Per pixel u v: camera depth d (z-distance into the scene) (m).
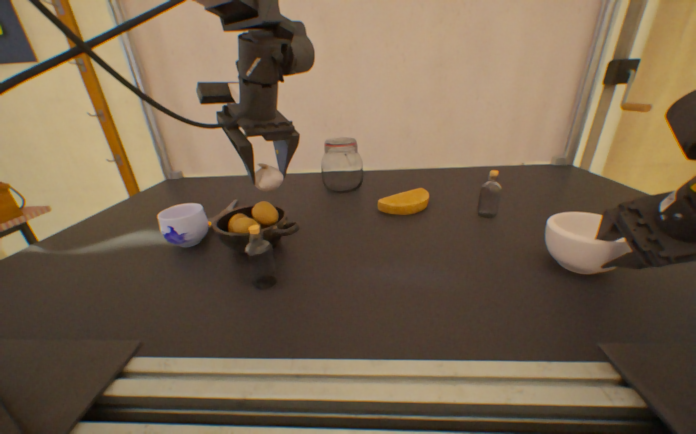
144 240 0.622
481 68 0.890
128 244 0.609
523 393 0.240
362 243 0.560
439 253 0.514
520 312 0.376
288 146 0.470
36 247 0.619
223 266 0.512
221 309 0.411
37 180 1.317
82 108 1.174
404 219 0.648
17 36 1.050
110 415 0.274
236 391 0.255
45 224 1.418
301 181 0.952
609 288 0.408
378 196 0.789
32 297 0.460
